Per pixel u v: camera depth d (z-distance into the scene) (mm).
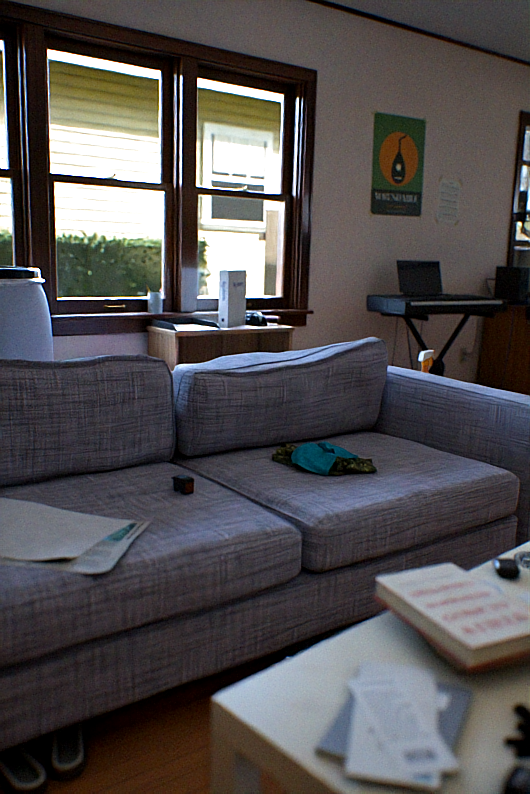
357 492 1881
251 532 1594
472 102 4878
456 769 841
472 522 2002
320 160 4216
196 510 1720
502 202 5238
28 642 1286
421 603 1096
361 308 4606
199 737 1563
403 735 881
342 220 4391
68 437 1890
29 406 1830
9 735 1317
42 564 1386
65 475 1949
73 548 1462
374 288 4642
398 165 4580
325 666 1045
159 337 3623
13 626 1265
